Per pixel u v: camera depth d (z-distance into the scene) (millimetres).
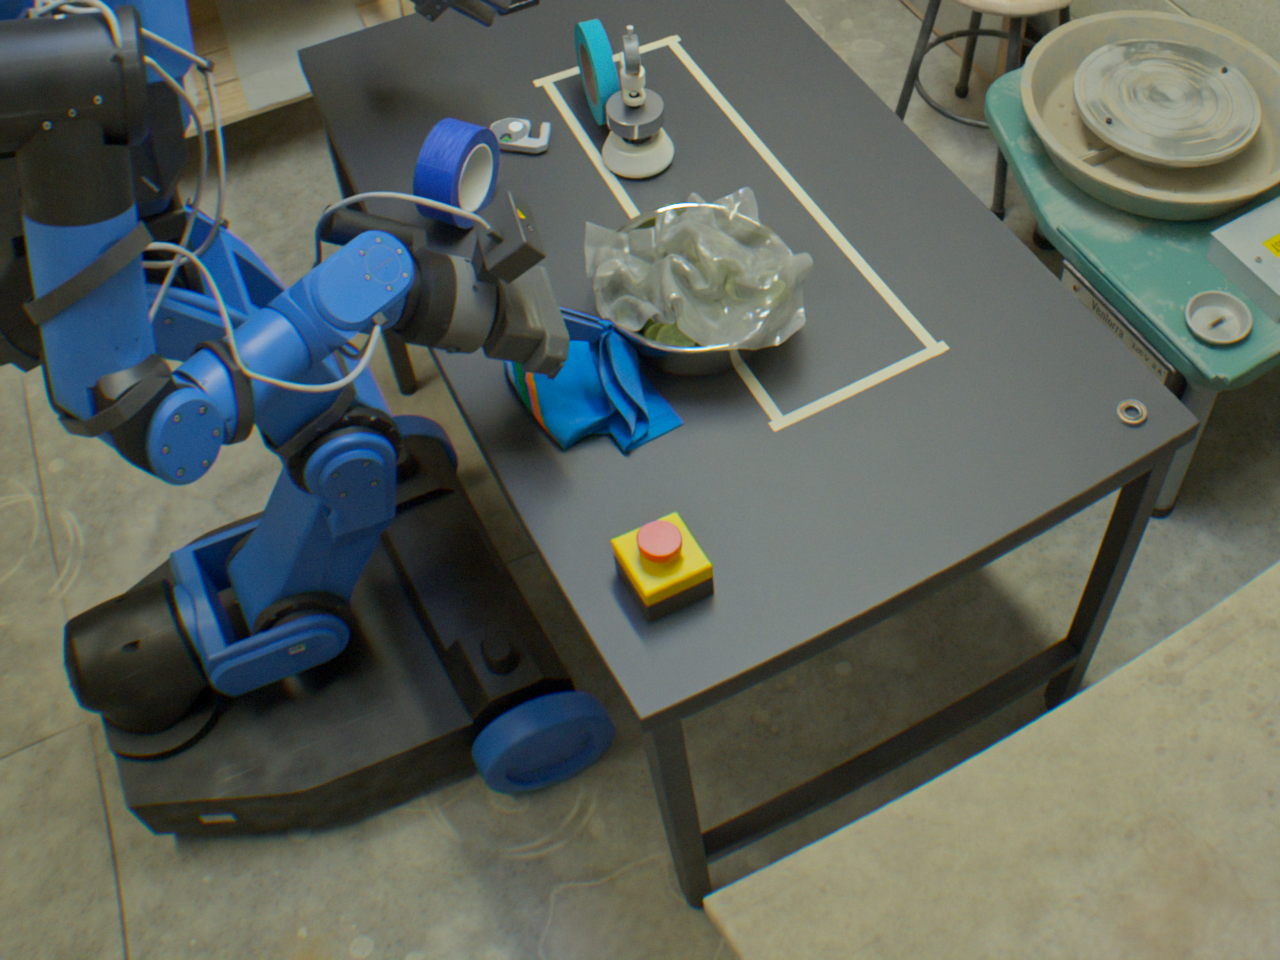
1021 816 896
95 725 1574
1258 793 911
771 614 1155
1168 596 1961
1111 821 893
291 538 1447
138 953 1356
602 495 1244
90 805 1484
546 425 1289
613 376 1300
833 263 1518
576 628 1846
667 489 1257
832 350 1417
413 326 1133
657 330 1378
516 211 1164
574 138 1650
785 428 1330
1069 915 828
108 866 1428
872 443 1323
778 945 798
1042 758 938
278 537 1470
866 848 868
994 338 1445
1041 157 2167
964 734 1756
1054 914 828
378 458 1370
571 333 1273
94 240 803
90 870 1421
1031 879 852
